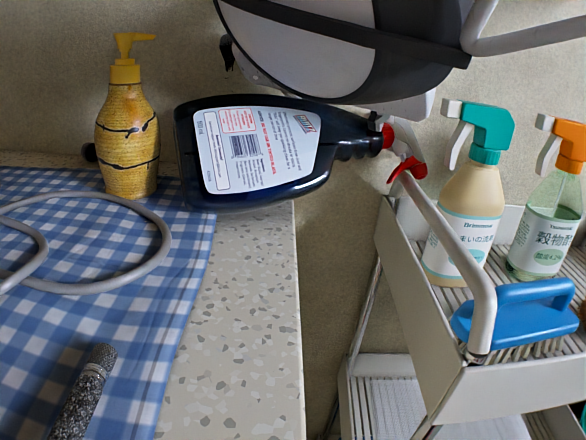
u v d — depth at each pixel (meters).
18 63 0.401
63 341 0.154
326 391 0.609
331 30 0.082
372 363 0.561
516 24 0.367
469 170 0.329
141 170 0.314
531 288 0.246
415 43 0.077
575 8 0.350
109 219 0.283
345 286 0.511
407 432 0.455
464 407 0.194
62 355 0.146
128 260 0.232
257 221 0.308
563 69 0.382
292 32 0.092
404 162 0.374
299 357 0.168
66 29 0.386
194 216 0.303
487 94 0.402
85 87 0.413
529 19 0.363
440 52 0.077
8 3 0.370
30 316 0.163
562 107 0.401
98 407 0.123
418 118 0.288
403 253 0.337
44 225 0.261
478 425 0.449
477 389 0.187
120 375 0.142
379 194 0.455
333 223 0.472
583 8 0.348
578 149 0.309
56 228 0.260
